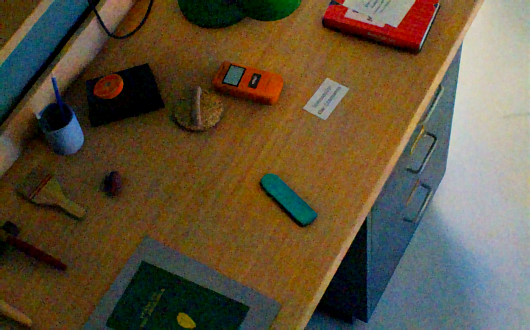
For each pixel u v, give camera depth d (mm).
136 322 1682
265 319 1661
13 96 1869
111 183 1821
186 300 1694
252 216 1776
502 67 2991
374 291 2409
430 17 1940
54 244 1791
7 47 1449
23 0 1488
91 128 1925
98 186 1849
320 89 1912
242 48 1992
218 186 1819
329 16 1971
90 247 1779
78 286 1738
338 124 1864
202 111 1899
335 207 1767
